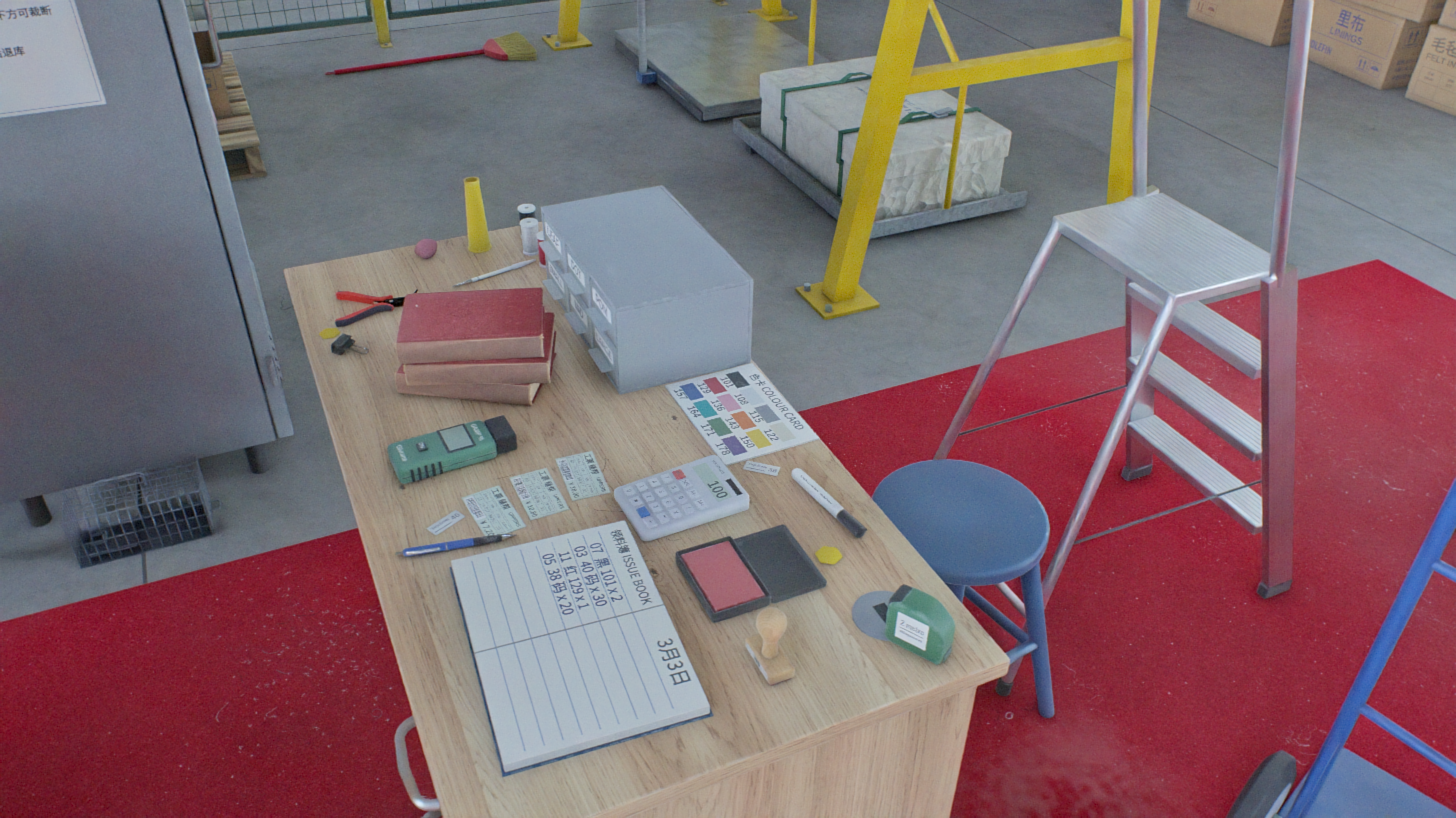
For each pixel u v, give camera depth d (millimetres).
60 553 2429
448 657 1222
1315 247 3624
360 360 1687
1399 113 4569
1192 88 4777
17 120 2032
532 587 1289
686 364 1641
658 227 1735
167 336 2356
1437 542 1500
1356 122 4487
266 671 2170
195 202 2235
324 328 1759
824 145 3772
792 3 5702
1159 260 1900
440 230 3661
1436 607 2337
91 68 2035
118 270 2244
